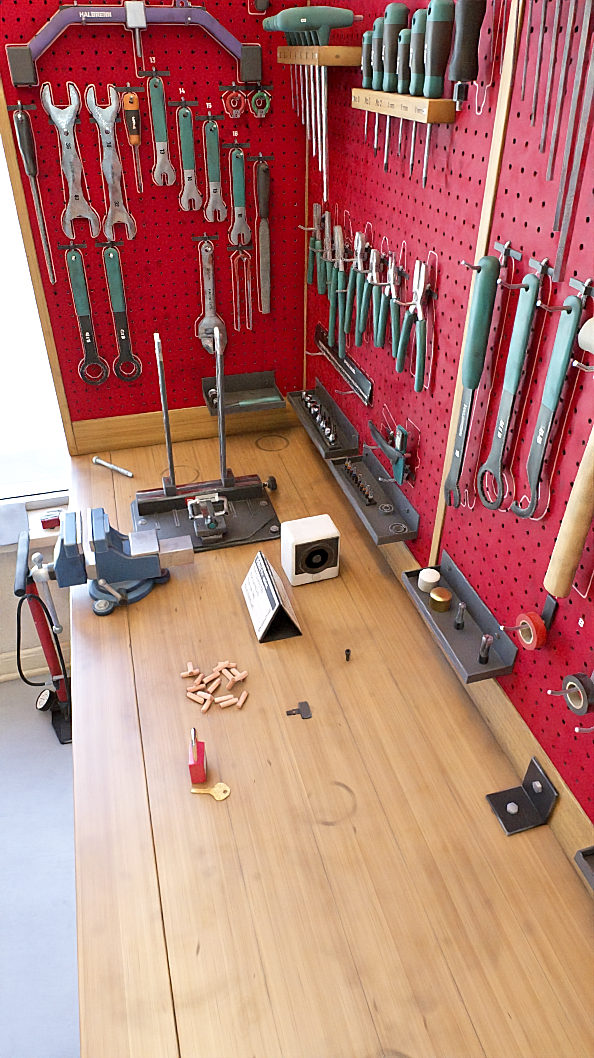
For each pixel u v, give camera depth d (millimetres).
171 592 1236
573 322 650
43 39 1144
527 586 839
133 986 713
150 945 748
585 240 638
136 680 1065
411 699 1039
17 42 1157
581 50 519
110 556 1168
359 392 1295
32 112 1223
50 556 1976
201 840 851
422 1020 690
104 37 1188
